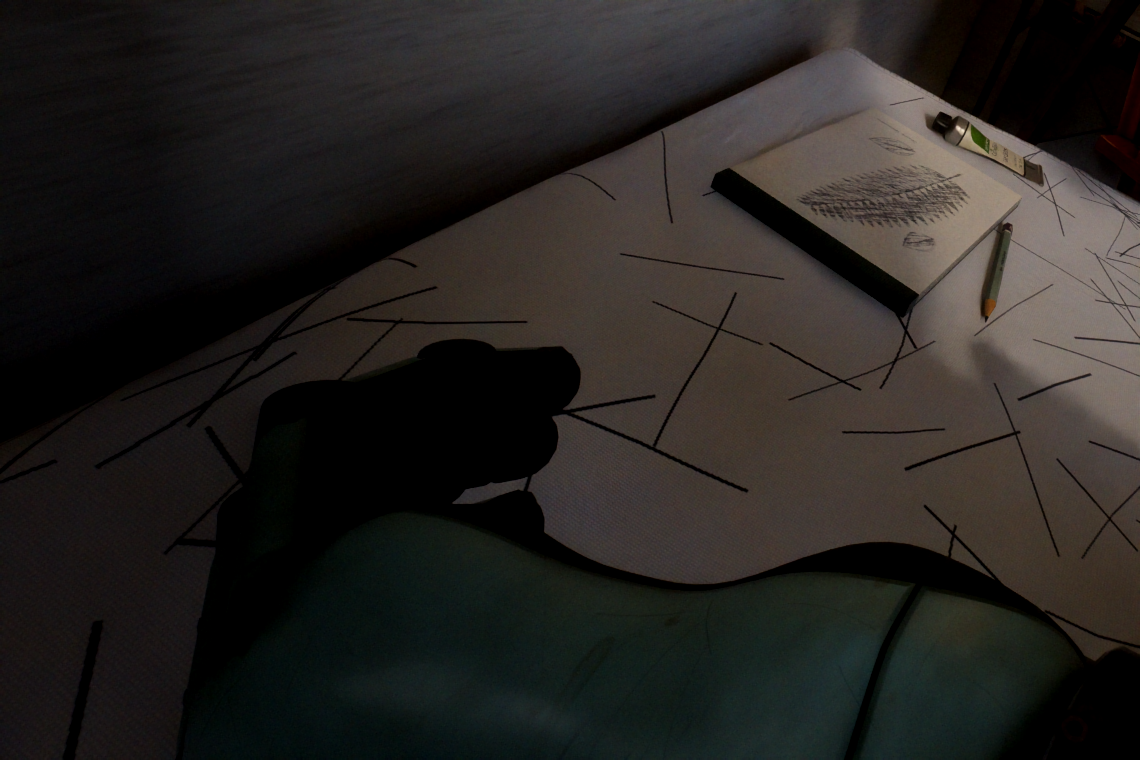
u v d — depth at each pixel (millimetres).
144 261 356
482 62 491
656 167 535
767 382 413
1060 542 396
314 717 94
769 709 93
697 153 570
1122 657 103
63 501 255
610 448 346
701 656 98
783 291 479
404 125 458
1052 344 538
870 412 422
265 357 319
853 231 544
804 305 476
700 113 630
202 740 98
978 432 440
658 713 94
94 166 320
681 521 330
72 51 295
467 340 178
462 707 95
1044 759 88
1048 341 539
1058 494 424
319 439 135
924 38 1568
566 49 561
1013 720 93
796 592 103
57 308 332
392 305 364
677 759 91
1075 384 510
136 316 365
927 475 400
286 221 415
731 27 779
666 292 441
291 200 412
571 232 452
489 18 480
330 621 100
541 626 100
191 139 350
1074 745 89
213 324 403
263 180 392
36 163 301
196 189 363
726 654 97
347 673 96
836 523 357
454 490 176
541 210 457
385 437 151
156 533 258
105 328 354
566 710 95
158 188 347
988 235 632
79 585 240
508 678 96
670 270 457
